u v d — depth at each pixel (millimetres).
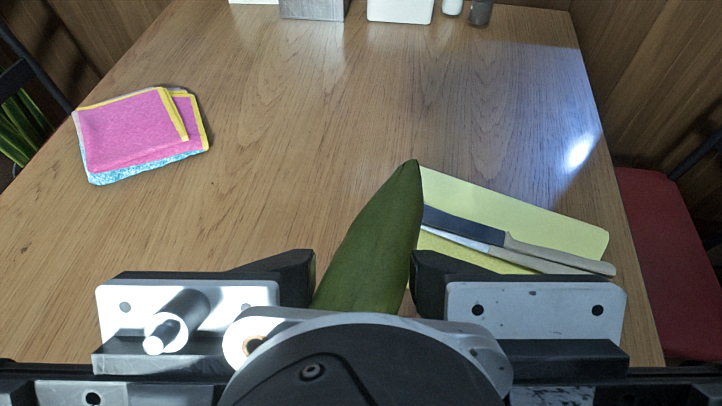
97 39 1064
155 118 517
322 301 152
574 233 443
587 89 611
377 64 636
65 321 383
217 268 420
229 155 515
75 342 371
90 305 393
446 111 573
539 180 501
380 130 547
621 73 908
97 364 87
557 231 444
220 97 582
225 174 496
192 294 90
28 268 415
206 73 615
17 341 370
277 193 480
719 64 850
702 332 654
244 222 455
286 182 490
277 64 631
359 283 153
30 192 473
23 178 486
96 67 1146
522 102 589
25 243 432
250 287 92
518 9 750
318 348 59
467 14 734
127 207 463
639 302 407
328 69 626
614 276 390
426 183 481
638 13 796
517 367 88
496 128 555
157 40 665
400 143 534
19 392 83
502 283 96
